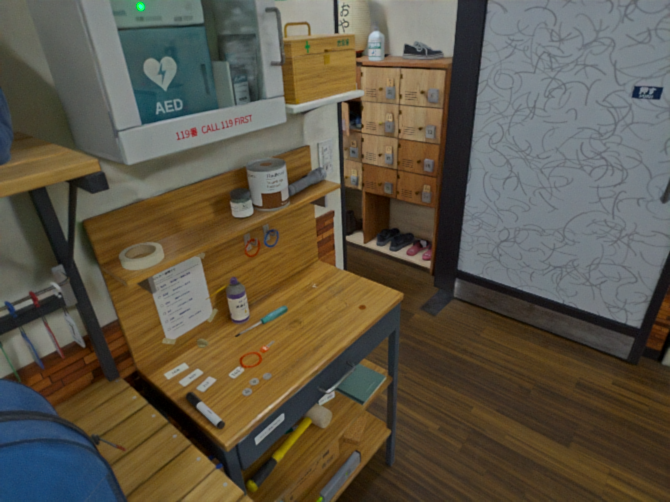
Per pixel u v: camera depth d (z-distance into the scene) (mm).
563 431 1863
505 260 2424
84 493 461
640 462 1722
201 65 875
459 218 2486
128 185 973
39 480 416
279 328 1223
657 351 2179
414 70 2454
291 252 1431
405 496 1643
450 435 1870
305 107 1034
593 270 2135
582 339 2299
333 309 1291
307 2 1219
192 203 1083
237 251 1246
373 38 2581
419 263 3021
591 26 1753
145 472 808
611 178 1924
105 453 848
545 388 2077
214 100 923
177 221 1065
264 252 1333
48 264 891
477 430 1886
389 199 3382
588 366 2190
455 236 2553
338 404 1418
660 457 1738
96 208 933
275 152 1287
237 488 773
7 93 760
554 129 1994
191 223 1098
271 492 1164
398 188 2858
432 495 1641
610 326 2176
